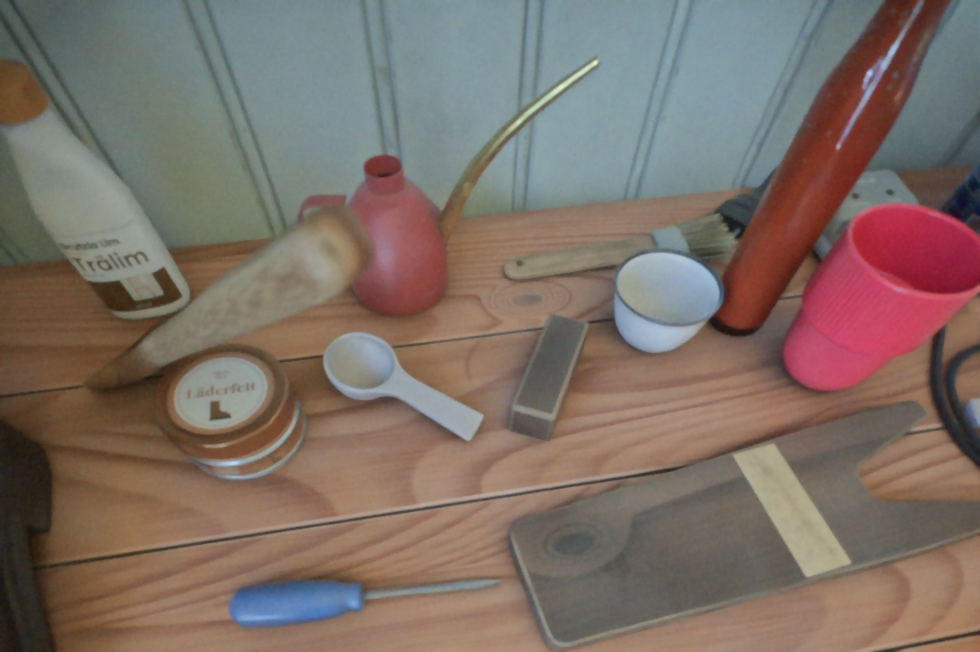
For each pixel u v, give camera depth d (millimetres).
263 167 371
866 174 383
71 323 354
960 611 281
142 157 349
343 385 306
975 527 284
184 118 334
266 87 328
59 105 318
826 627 276
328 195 323
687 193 447
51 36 289
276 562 286
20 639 244
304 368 342
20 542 264
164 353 245
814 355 310
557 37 331
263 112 339
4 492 263
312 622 272
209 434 275
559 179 415
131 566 283
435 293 357
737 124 401
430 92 346
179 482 305
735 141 413
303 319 359
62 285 368
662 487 291
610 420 329
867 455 302
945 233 280
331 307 364
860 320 274
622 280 339
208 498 301
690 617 274
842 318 280
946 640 276
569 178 416
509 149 387
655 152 409
